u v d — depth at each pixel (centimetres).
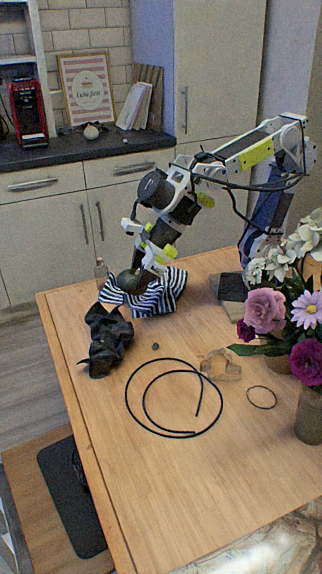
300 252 52.6
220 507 60.2
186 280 114.0
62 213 191.3
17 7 183.2
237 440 70.2
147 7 185.2
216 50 181.1
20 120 181.2
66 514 87.1
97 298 108.4
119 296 107.9
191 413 75.5
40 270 202.3
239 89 196.4
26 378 182.9
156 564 53.5
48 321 101.1
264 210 92.4
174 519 58.9
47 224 191.0
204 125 198.8
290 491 61.8
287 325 55.1
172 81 183.2
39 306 107.2
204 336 93.8
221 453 68.2
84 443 71.1
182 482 64.0
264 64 196.3
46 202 185.2
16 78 172.7
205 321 98.5
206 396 78.8
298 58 174.5
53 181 181.5
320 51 166.7
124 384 82.1
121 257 219.1
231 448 68.9
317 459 66.3
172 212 78.5
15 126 182.1
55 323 99.8
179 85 182.8
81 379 83.6
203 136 201.8
